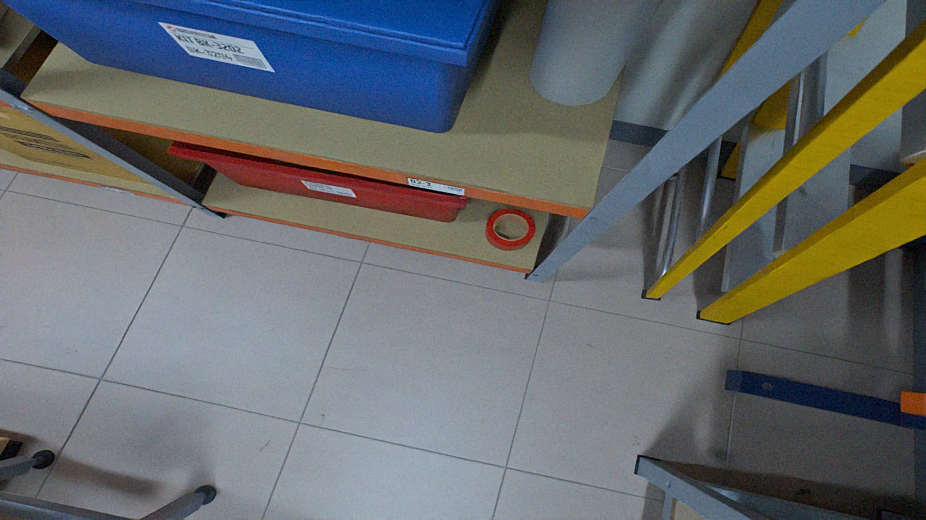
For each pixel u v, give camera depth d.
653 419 1.083
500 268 1.186
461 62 0.431
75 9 0.518
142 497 1.010
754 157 0.983
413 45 0.421
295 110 0.644
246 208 1.093
